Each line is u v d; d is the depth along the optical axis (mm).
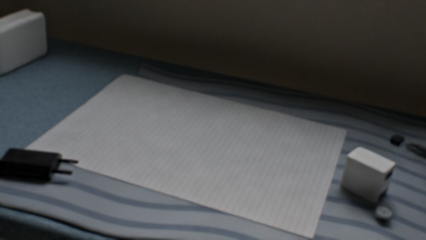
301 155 585
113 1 821
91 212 472
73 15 852
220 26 790
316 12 740
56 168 517
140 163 543
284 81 801
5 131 573
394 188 549
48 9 860
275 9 755
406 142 633
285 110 674
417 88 749
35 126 587
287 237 468
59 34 876
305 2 738
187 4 789
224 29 790
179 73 740
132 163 541
